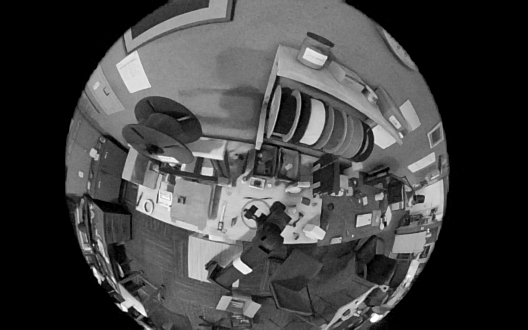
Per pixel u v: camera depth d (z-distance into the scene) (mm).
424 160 402
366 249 1075
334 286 1357
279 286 916
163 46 203
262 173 890
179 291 1069
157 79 372
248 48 292
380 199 983
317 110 361
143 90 409
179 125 243
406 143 438
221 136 916
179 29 153
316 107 362
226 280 297
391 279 1265
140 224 1271
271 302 1224
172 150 228
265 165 906
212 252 678
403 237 1369
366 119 473
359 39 115
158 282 1027
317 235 701
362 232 937
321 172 816
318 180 840
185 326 684
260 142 481
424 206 1268
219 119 724
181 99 545
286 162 936
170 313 772
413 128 282
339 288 1340
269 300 1235
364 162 915
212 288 1205
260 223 449
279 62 213
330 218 935
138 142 196
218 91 510
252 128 786
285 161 937
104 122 544
